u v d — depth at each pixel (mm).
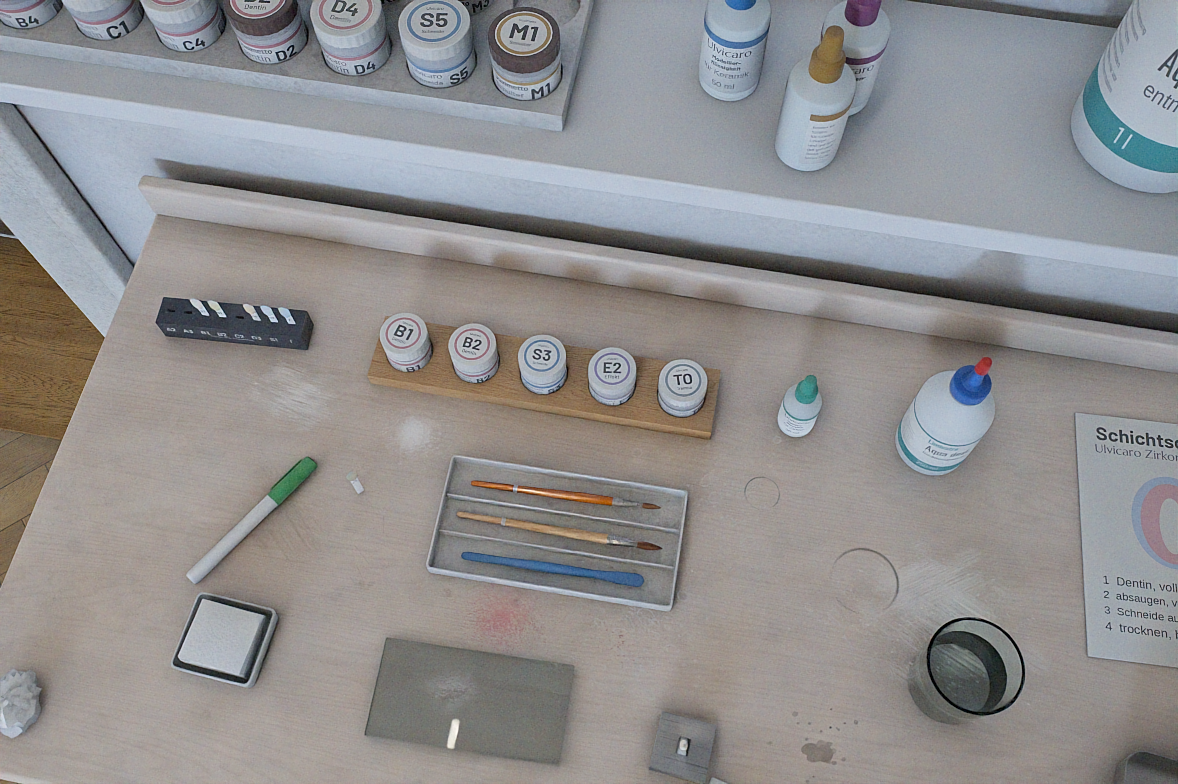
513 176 657
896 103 657
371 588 904
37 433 1897
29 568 914
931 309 958
